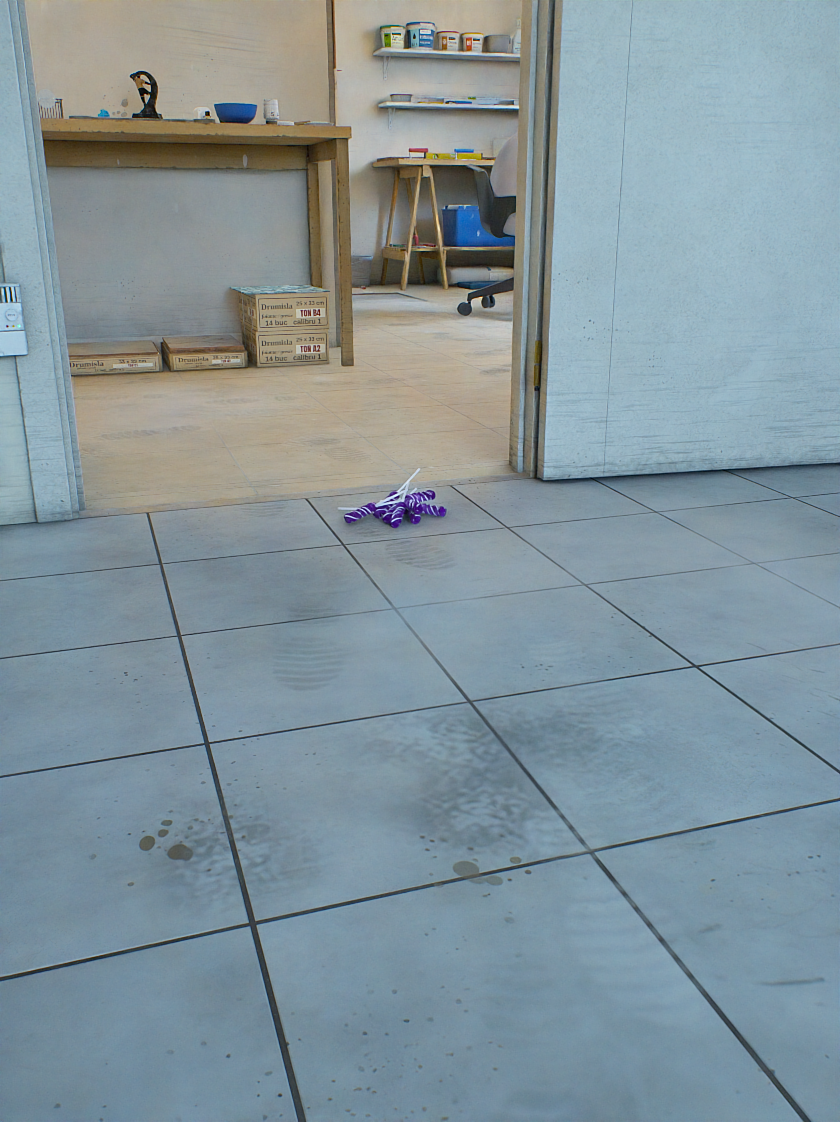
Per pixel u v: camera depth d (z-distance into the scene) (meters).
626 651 1.301
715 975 0.758
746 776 1.018
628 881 0.861
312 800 0.978
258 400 2.964
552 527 1.799
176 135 3.228
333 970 0.763
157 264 3.754
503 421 2.675
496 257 7.372
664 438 2.098
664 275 1.987
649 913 0.823
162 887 0.855
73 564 1.619
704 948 0.785
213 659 1.280
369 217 6.999
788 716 1.137
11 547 1.699
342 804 0.971
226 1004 0.731
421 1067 0.677
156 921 0.815
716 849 0.904
